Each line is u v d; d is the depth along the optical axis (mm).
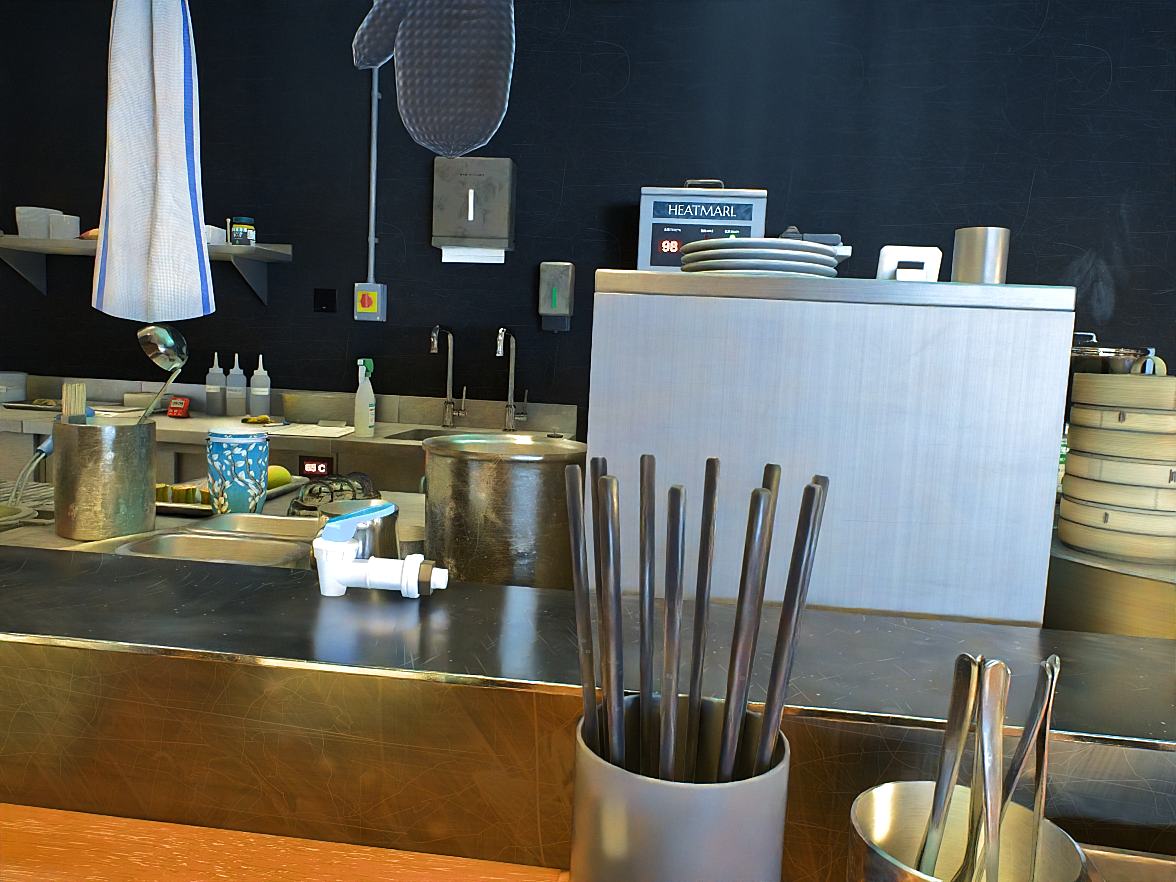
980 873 420
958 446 739
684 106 3019
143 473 1185
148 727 594
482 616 686
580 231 3105
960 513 744
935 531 748
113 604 672
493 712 562
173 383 3331
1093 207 2891
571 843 417
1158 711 558
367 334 3237
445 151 1001
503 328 2911
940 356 734
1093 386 1014
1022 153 2901
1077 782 521
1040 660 644
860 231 2988
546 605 722
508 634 646
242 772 588
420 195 3162
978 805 429
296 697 578
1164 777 515
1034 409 729
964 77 2900
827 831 543
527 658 599
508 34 979
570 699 555
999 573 745
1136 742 515
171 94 1035
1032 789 525
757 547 357
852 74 2942
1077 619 1020
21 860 548
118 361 3369
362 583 715
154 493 1218
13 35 3291
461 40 979
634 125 3046
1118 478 992
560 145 3084
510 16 979
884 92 2935
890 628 704
